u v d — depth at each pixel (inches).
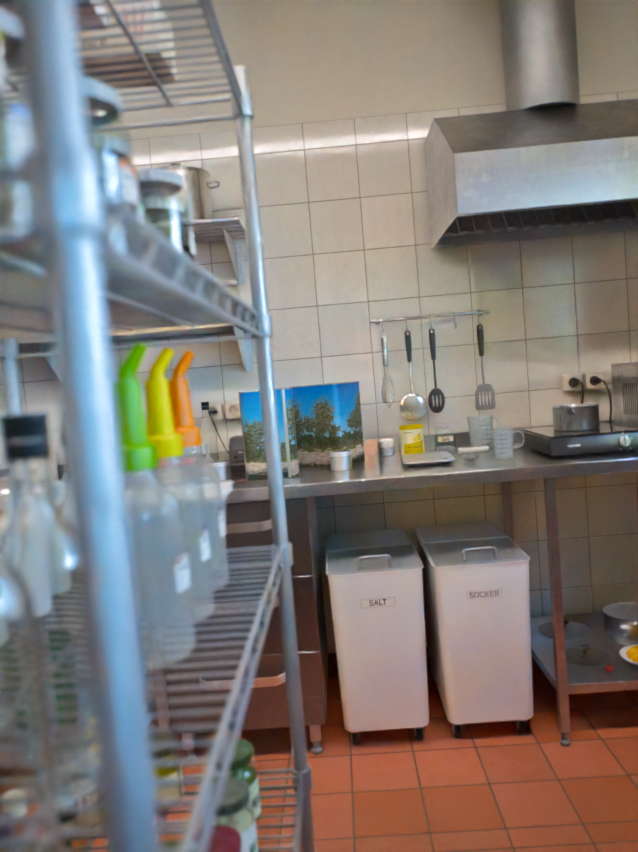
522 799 76.19
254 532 85.12
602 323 105.89
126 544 12.57
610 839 68.77
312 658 86.10
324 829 73.94
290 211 106.03
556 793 76.74
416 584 85.80
